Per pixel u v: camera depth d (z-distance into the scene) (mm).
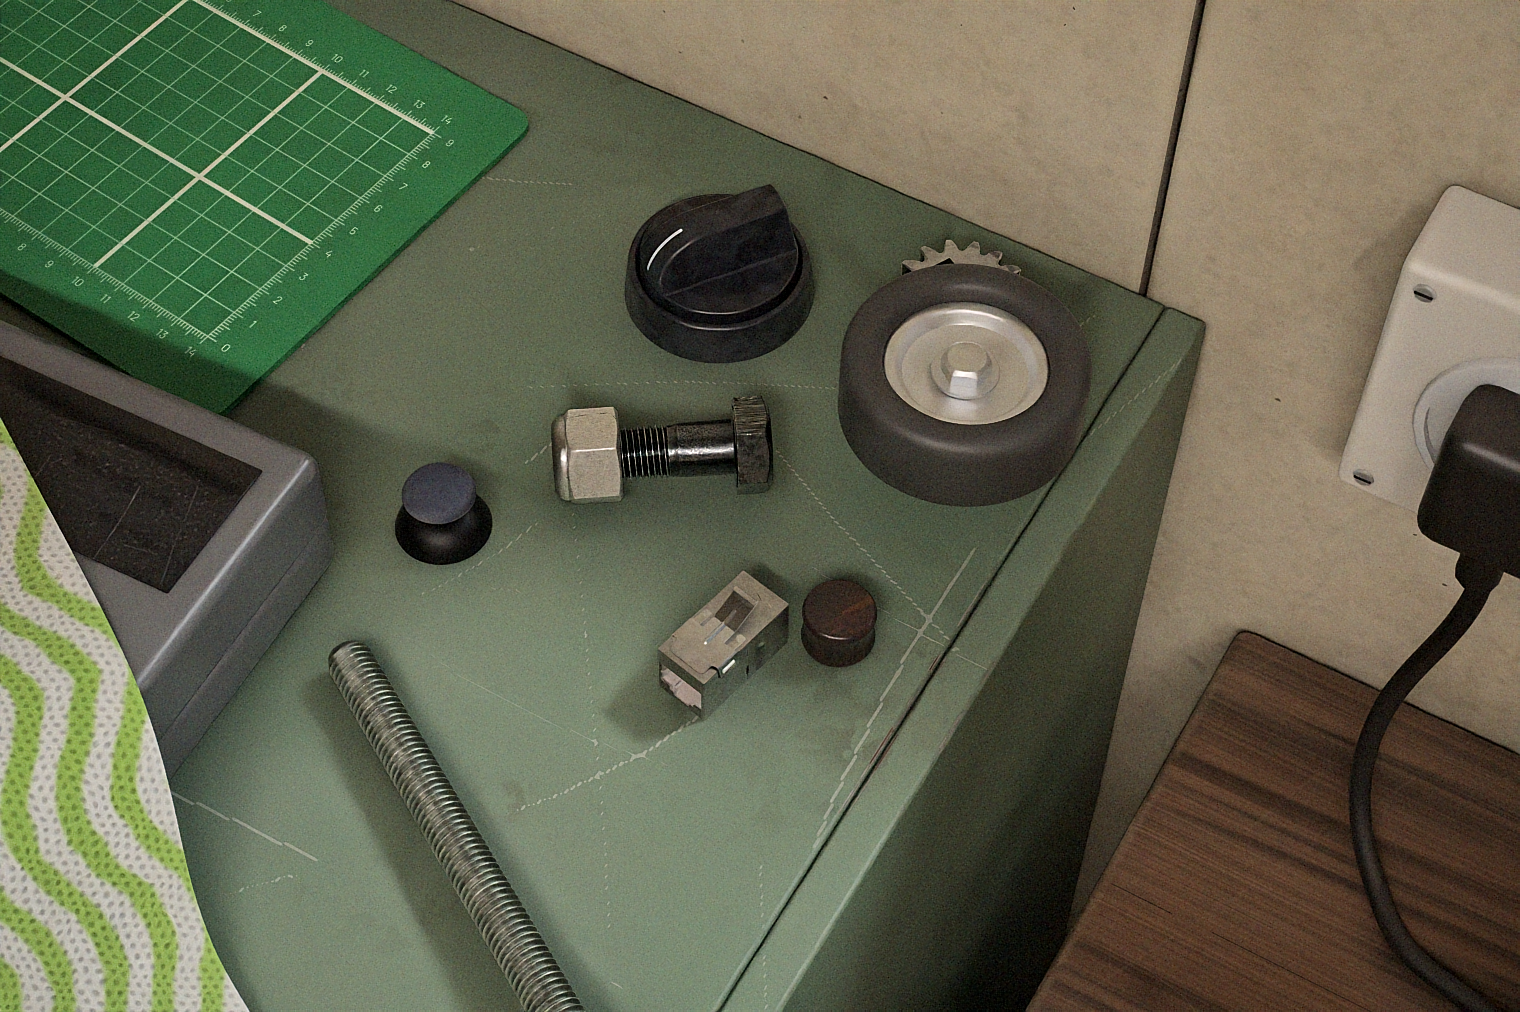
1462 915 722
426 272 696
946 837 665
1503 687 740
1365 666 766
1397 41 592
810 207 711
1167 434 707
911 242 704
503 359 679
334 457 660
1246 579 765
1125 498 690
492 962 579
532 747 611
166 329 681
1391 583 732
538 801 603
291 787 604
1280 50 612
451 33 749
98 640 570
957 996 797
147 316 683
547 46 746
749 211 671
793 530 648
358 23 747
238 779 606
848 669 625
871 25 677
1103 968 712
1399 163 618
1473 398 601
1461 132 602
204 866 592
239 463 600
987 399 626
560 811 601
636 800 603
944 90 681
